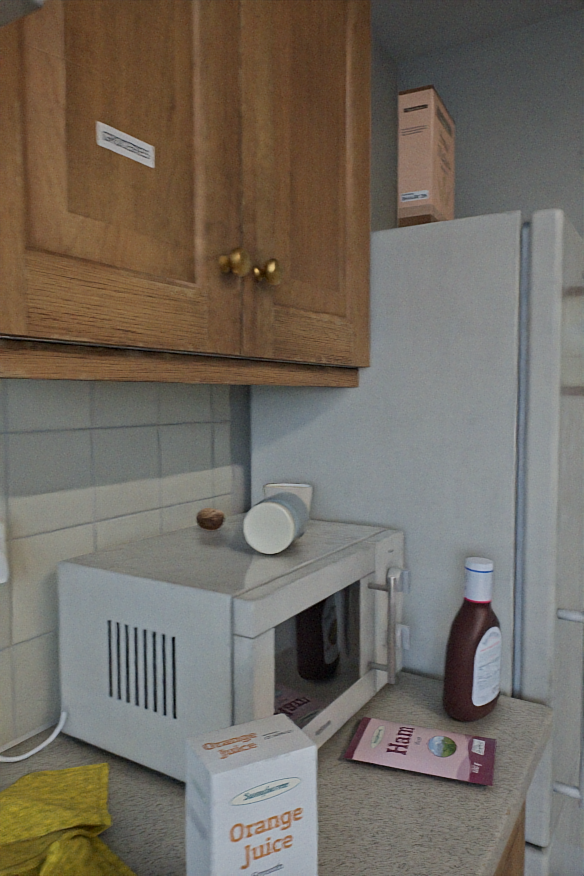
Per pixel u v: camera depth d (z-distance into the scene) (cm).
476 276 107.4
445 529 112.5
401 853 68.6
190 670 77.4
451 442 111.1
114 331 63.5
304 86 92.9
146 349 70.1
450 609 112.8
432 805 76.7
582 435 126.3
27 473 91.3
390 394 116.6
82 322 60.2
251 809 49.2
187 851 53.0
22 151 54.4
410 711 99.6
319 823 73.5
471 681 94.4
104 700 85.8
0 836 67.6
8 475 88.7
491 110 187.0
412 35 185.2
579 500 125.3
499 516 107.5
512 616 107.5
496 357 106.4
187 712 78.1
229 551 94.8
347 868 66.5
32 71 55.7
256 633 72.8
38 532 93.1
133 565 87.1
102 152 61.7
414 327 113.5
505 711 99.5
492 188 188.0
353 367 113.5
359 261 109.6
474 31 183.3
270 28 85.0
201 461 123.9
